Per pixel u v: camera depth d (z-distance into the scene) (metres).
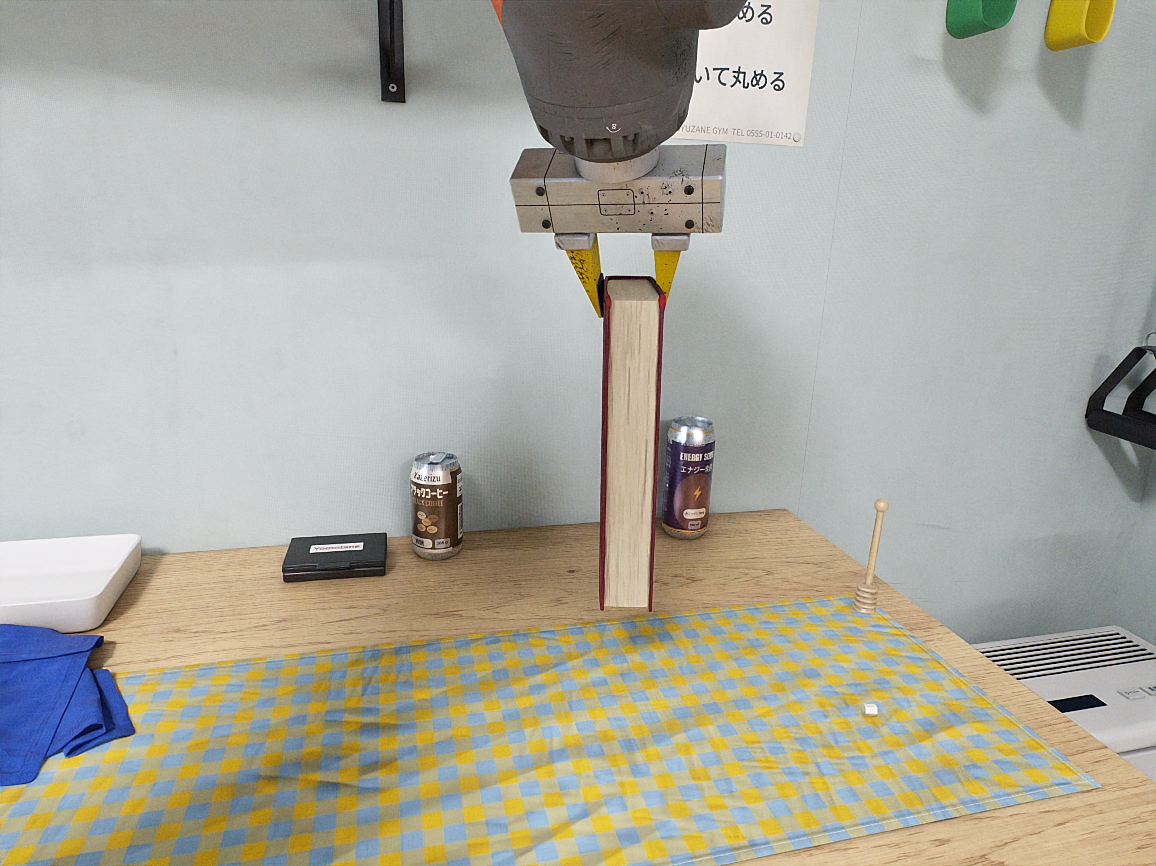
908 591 1.031
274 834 0.419
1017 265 0.928
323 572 0.706
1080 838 0.440
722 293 0.836
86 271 0.671
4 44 0.611
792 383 0.892
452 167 0.726
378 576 0.721
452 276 0.755
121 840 0.412
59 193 0.649
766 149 0.803
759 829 0.435
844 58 0.797
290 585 0.698
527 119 0.732
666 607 0.684
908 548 1.010
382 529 0.810
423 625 0.639
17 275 0.658
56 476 0.712
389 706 0.531
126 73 0.638
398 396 0.774
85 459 0.714
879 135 0.832
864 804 0.457
